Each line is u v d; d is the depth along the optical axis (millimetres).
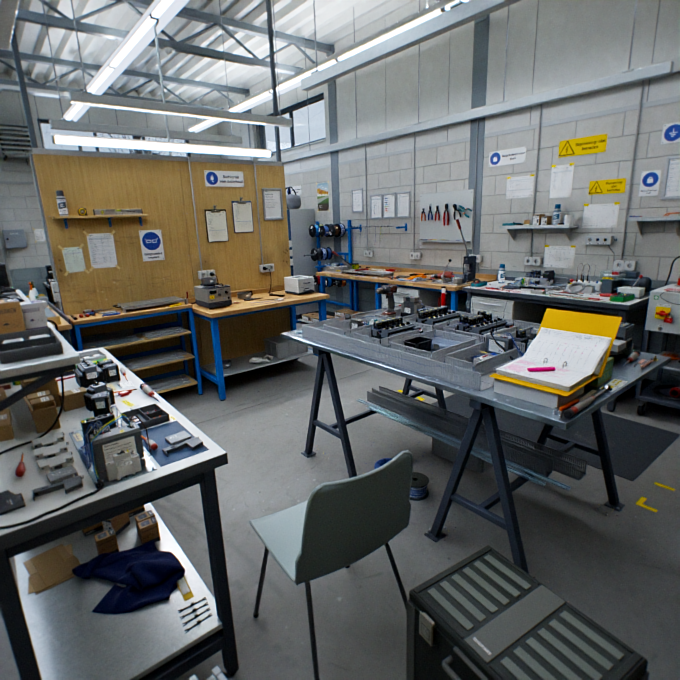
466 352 2230
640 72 3209
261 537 1650
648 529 2304
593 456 3001
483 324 2611
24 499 1211
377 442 3311
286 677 1626
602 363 1845
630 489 2639
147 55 6440
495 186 4805
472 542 2261
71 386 2077
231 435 3511
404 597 1700
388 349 2277
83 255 3861
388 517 1538
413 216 5739
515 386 1794
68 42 5891
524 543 2240
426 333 2576
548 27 4105
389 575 2072
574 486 2689
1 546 1077
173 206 4255
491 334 2243
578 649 1259
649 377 4004
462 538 2292
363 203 6434
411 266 5949
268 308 4277
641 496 2571
